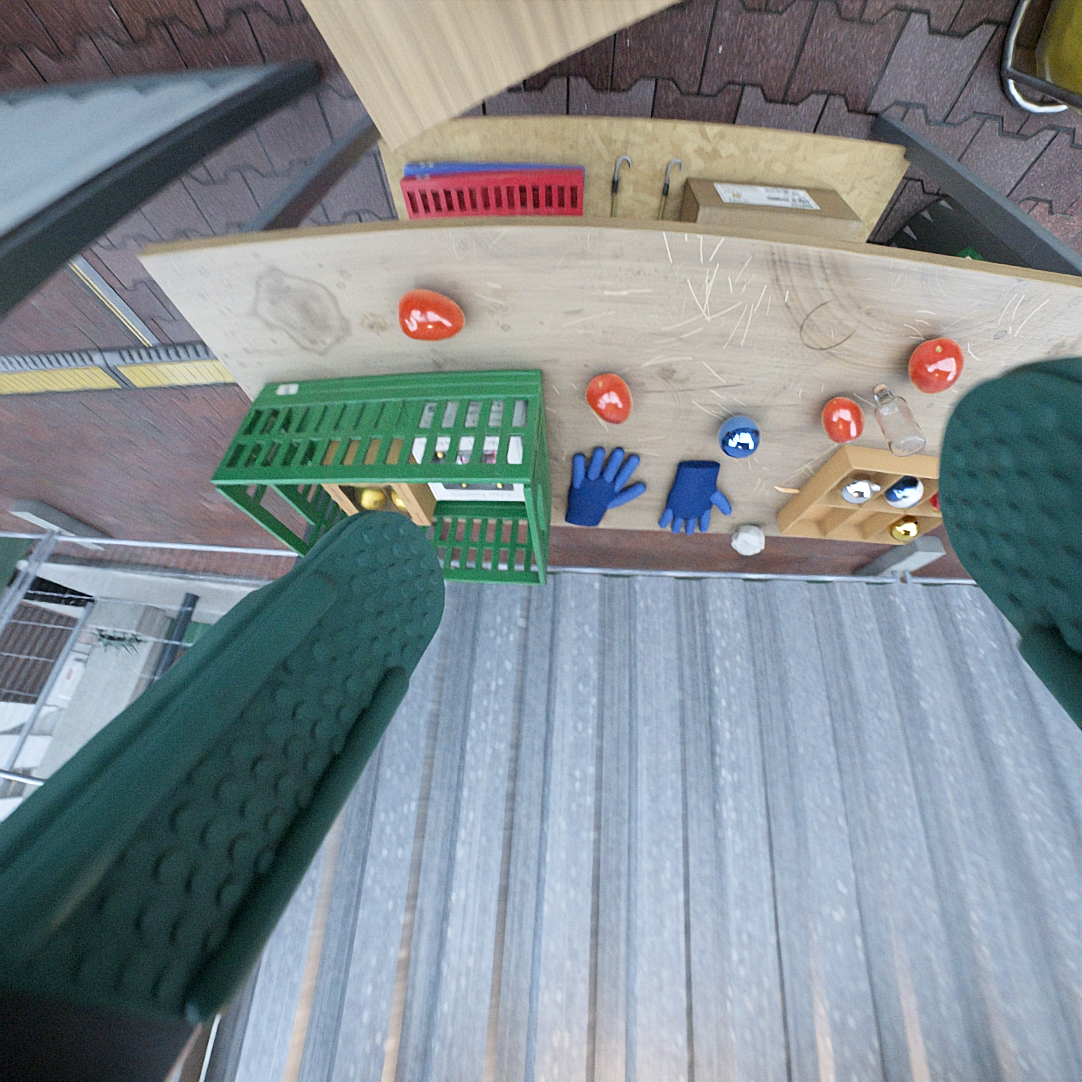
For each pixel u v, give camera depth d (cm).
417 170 77.2
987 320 36.8
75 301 123.5
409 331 39.4
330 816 5.0
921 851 58.0
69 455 213.1
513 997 52.0
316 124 83.4
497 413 50.6
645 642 77.2
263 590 5.7
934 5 59.4
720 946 54.4
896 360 42.9
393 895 57.5
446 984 51.8
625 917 57.0
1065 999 47.9
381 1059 47.2
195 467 221.1
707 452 61.7
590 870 59.3
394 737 69.3
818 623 79.3
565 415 57.0
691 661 76.7
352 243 35.7
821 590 82.7
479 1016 49.9
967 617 77.2
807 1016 49.6
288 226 50.4
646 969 52.5
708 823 63.3
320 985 52.2
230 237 36.3
